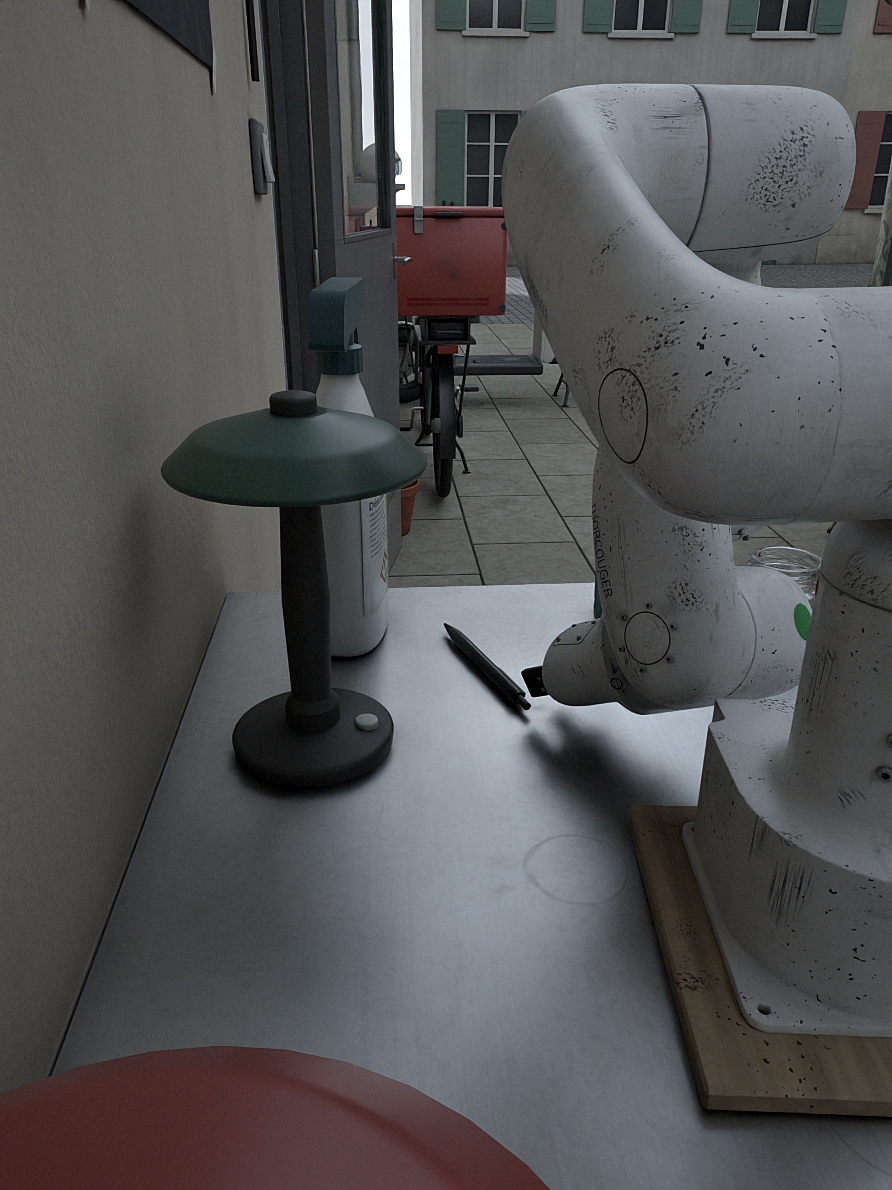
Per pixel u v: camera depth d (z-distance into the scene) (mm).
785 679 493
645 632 468
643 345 297
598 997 402
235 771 556
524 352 7798
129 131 532
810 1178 331
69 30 433
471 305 3431
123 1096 132
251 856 485
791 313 285
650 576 467
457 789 540
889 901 349
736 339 281
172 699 593
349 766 544
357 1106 132
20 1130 127
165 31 627
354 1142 125
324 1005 397
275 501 445
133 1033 385
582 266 337
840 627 352
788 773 397
